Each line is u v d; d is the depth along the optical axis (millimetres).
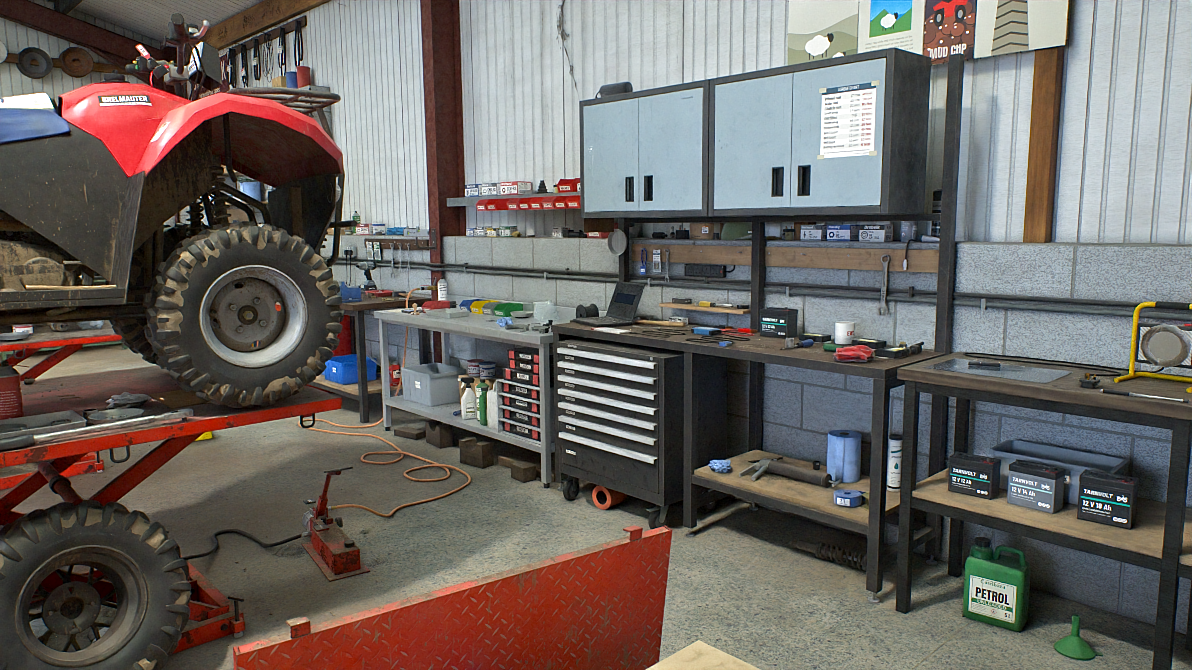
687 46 4434
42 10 9236
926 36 3405
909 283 3449
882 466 3019
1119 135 3012
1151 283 2819
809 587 3239
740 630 2907
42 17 9242
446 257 6024
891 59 3025
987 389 2695
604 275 4794
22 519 2376
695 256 4261
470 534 3824
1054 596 3145
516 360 4629
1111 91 3021
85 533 2433
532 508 4159
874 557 3072
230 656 2773
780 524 3907
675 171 3842
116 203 2652
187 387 2628
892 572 3368
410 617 1820
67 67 9563
